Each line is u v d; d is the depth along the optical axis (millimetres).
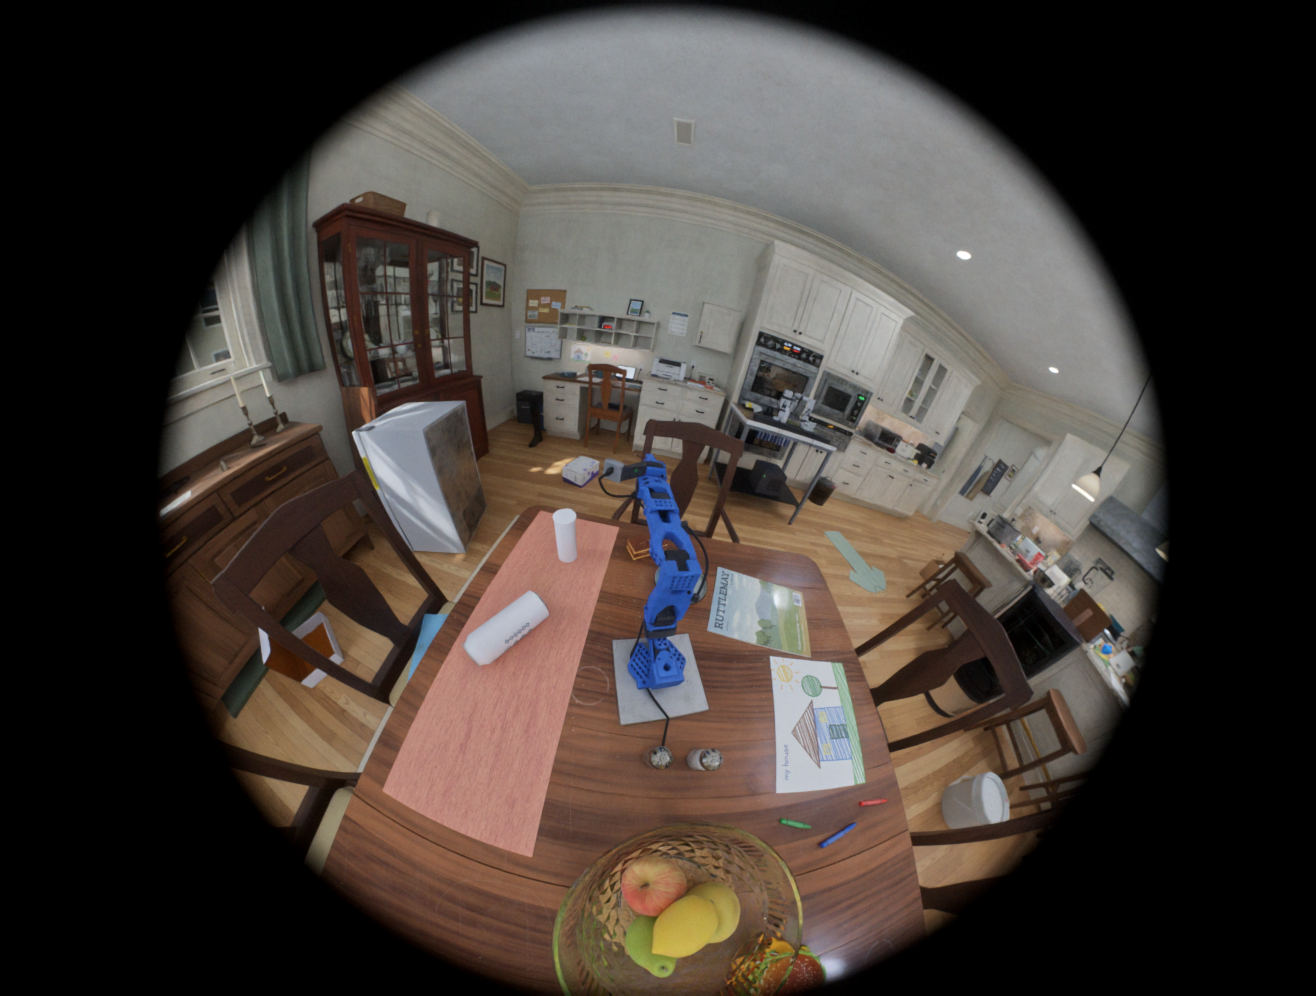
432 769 192
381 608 444
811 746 324
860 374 2116
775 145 697
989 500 3353
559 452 2631
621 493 2222
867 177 657
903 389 2328
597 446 2918
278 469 459
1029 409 1669
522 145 788
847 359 2051
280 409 534
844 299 1718
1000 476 2966
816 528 2404
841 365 2105
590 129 724
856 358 2024
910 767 646
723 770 293
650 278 2249
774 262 1637
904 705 949
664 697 377
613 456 2778
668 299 2387
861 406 2301
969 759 568
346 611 340
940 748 684
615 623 497
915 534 2898
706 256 2056
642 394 2554
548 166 1104
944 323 1837
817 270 1604
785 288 1756
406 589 1024
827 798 242
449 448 1102
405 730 217
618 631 483
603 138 824
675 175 1248
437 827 131
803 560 777
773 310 1902
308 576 638
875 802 214
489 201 1270
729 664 462
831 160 656
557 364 2894
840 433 2523
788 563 752
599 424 3120
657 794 255
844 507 3000
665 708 362
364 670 628
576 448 2779
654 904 94
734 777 284
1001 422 2220
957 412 2292
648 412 2664
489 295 1968
